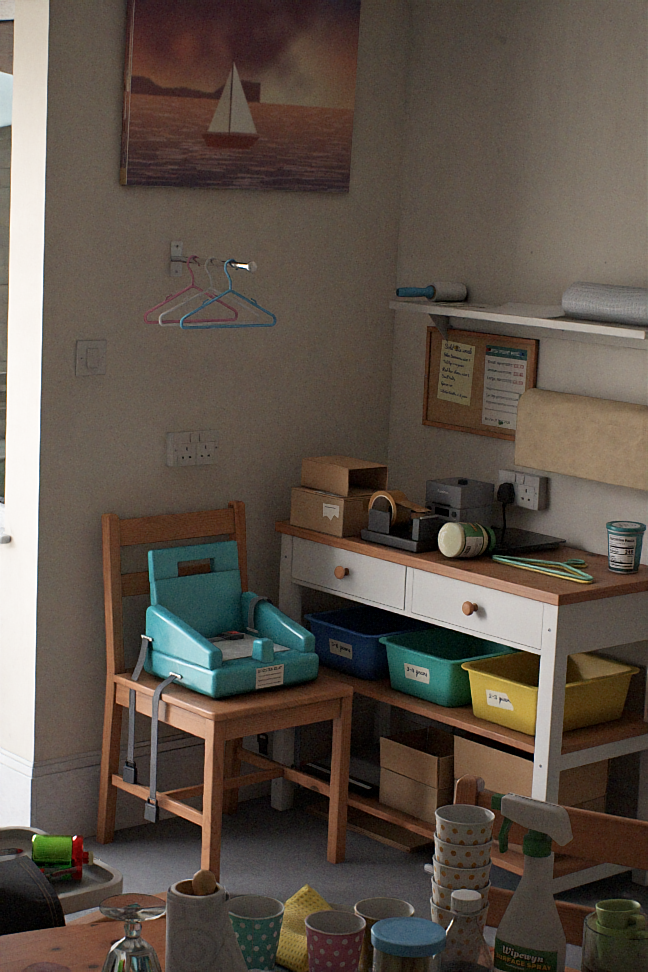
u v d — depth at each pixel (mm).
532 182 4895
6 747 4833
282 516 5157
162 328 4804
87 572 4764
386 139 5202
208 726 4441
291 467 5152
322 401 5190
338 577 4835
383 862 4776
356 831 4984
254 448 5058
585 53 4730
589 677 4753
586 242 4772
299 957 2250
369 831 4934
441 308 4865
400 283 5291
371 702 5464
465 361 5109
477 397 5086
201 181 4774
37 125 4525
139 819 4965
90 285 4644
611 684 4594
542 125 4855
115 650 4718
